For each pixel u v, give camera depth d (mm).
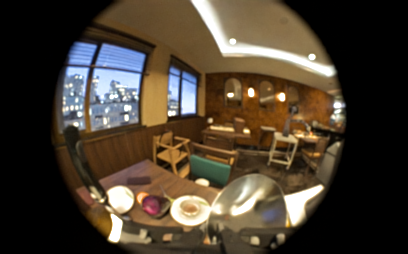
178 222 183
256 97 2292
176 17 522
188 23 667
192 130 2416
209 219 59
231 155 603
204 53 1583
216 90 2828
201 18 568
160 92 1340
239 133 1563
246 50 1405
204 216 216
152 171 518
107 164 549
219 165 600
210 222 58
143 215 170
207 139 1229
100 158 477
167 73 1395
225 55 1613
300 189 410
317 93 878
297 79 1260
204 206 275
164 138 1297
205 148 716
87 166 64
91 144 395
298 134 1093
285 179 823
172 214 213
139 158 1025
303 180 515
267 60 1236
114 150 677
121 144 779
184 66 1802
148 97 1142
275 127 2094
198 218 207
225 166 575
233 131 1714
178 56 1547
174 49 1373
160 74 1259
